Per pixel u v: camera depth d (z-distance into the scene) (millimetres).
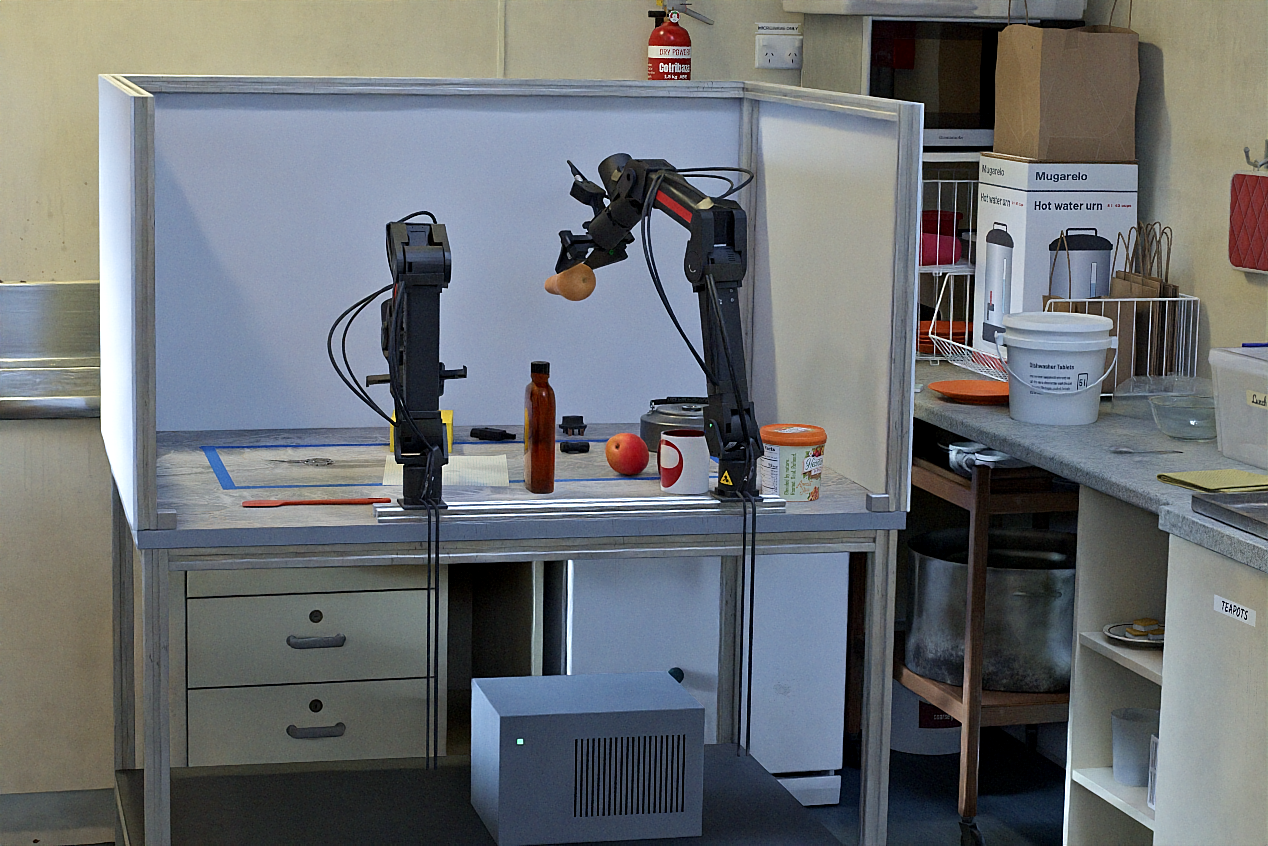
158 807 4332
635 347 5363
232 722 5502
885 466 4528
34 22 5748
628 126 5292
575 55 6076
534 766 4782
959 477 5581
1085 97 5659
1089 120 5660
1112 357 5509
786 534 4492
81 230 5840
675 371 5389
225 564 4288
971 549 5466
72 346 5860
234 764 5516
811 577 5757
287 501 4470
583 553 4418
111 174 4666
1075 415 5190
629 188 4653
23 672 5371
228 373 5190
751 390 5398
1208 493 4351
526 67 6050
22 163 5785
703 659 5719
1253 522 4150
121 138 4365
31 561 5343
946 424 5328
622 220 4713
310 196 5174
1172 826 4413
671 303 5366
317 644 5493
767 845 4828
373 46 5951
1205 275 5529
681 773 4846
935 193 6358
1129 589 4878
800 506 4548
